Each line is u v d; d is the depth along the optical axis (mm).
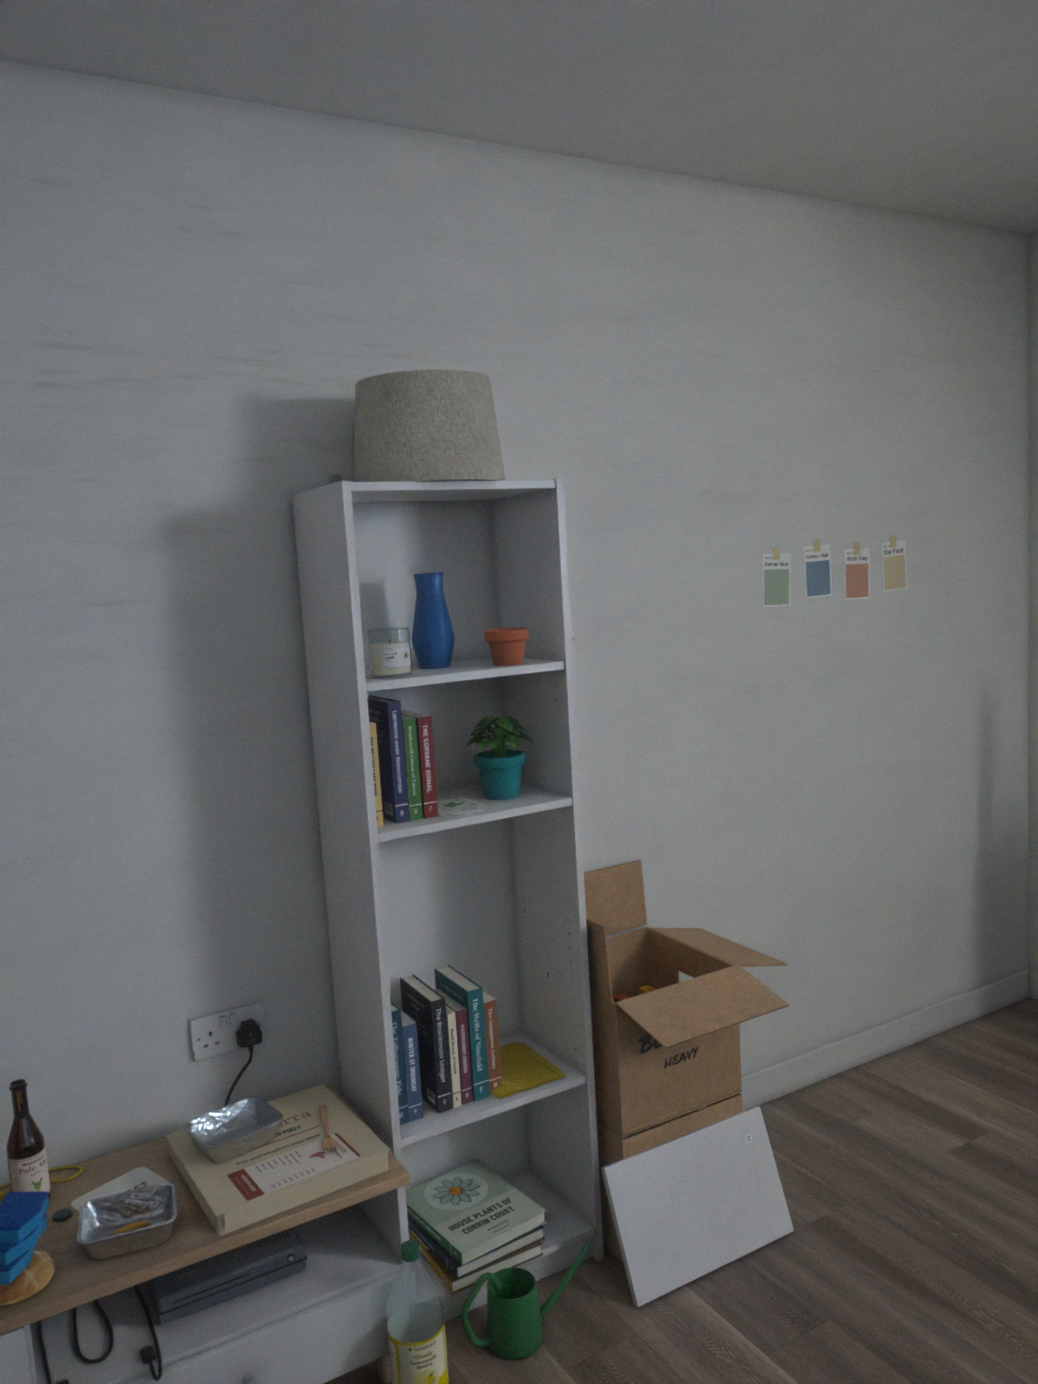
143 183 1920
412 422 1914
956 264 3017
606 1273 2225
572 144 2293
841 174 2573
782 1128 2746
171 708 2018
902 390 2947
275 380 2068
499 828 2378
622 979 2577
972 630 3178
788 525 2773
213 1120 1961
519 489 2047
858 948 3036
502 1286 2080
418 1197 2273
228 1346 1742
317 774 2142
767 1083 2873
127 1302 1853
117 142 1893
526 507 2170
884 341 2897
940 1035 3215
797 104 2156
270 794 2129
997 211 2932
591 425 2442
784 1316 2069
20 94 1810
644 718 2586
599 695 2513
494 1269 2125
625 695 2552
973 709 3210
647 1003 2163
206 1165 1865
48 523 1885
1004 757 3303
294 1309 1815
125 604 1961
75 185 1864
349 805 1996
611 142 2295
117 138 1892
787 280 2705
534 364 2355
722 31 1839
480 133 2208
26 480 1862
